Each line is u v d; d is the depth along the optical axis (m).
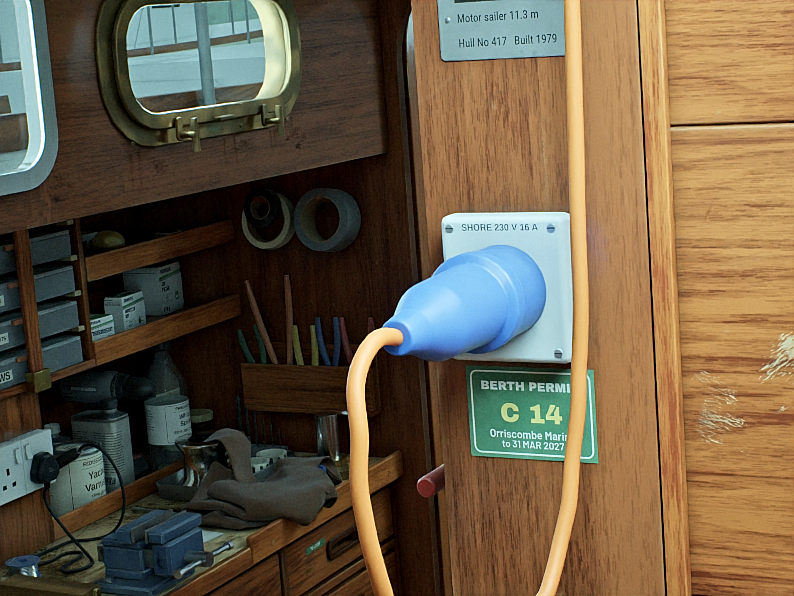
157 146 2.464
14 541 2.669
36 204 2.264
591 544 1.171
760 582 1.132
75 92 2.321
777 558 1.124
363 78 2.926
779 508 1.117
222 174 2.601
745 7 1.066
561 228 1.116
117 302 2.967
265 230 3.149
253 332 3.204
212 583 2.560
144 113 2.415
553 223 1.116
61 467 2.784
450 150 1.165
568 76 1.081
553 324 1.130
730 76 1.079
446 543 3.150
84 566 2.602
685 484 1.138
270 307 3.176
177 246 3.019
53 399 3.089
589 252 1.132
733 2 1.069
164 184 2.486
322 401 3.119
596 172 1.119
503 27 1.129
